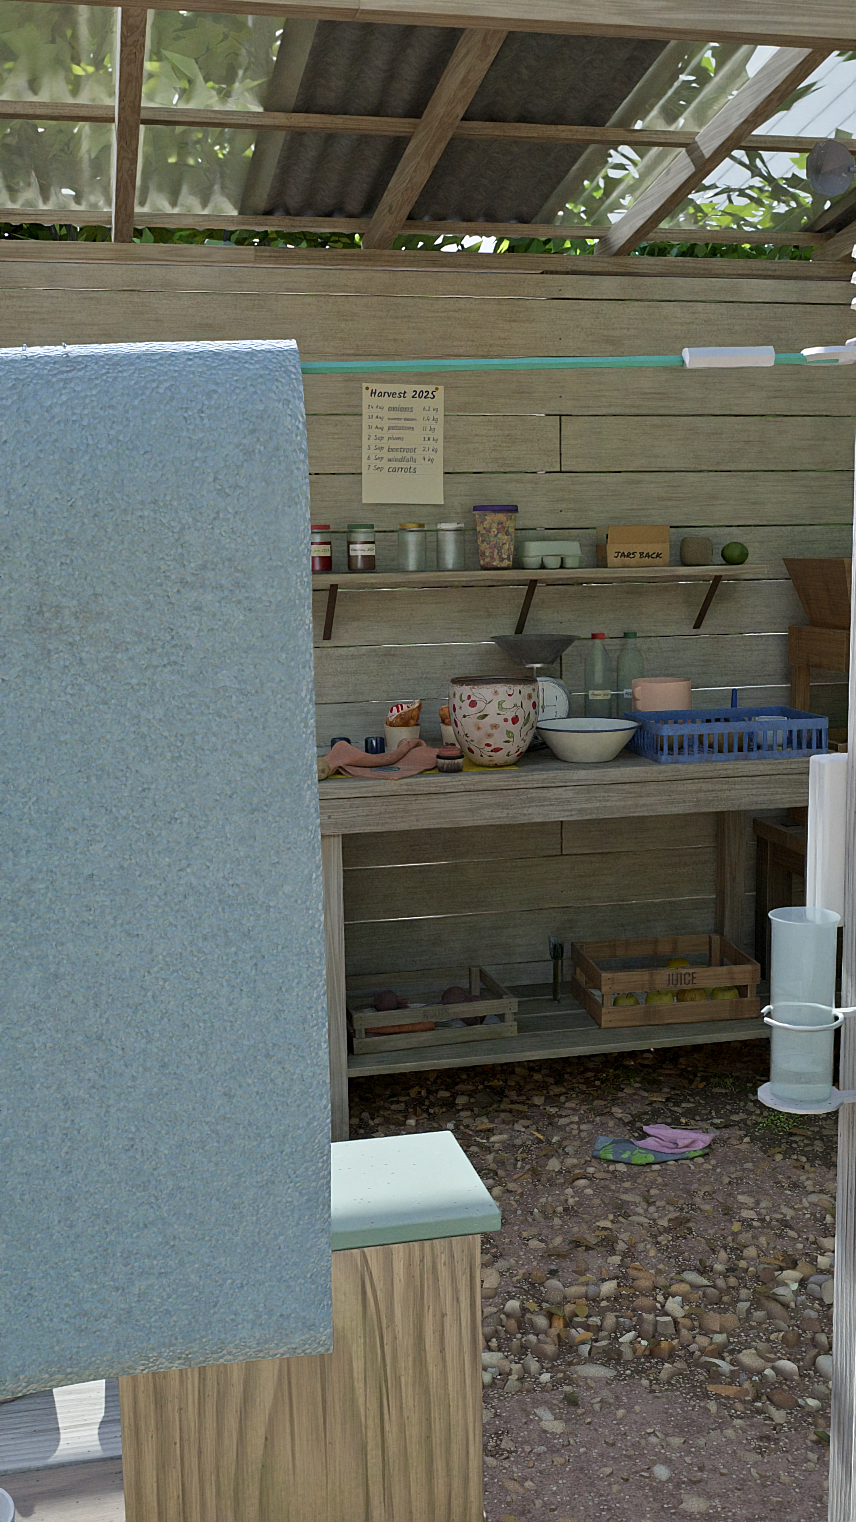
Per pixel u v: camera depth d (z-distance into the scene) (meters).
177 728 0.526
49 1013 0.534
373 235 3.716
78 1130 0.541
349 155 3.410
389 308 3.756
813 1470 2.237
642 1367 2.538
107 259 3.610
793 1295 2.759
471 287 3.792
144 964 0.537
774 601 4.096
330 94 3.107
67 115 3.060
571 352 3.875
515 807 3.358
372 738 3.604
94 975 0.534
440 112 2.996
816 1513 2.139
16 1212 0.539
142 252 3.624
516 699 3.353
